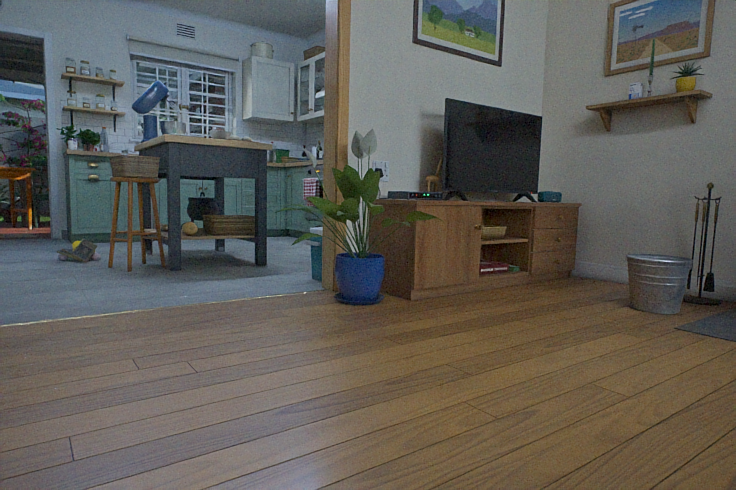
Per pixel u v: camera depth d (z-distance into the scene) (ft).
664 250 9.606
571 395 4.315
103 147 15.577
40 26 15.562
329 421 3.709
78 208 15.067
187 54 18.195
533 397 4.250
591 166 10.772
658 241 9.690
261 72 18.991
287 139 21.017
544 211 9.923
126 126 17.287
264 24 19.139
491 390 4.383
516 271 9.920
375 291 7.739
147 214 12.918
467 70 10.134
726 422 3.855
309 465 3.101
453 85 9.939
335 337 5.896
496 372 4.840
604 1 10.383
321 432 3.534
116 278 9.455
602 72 10.482
